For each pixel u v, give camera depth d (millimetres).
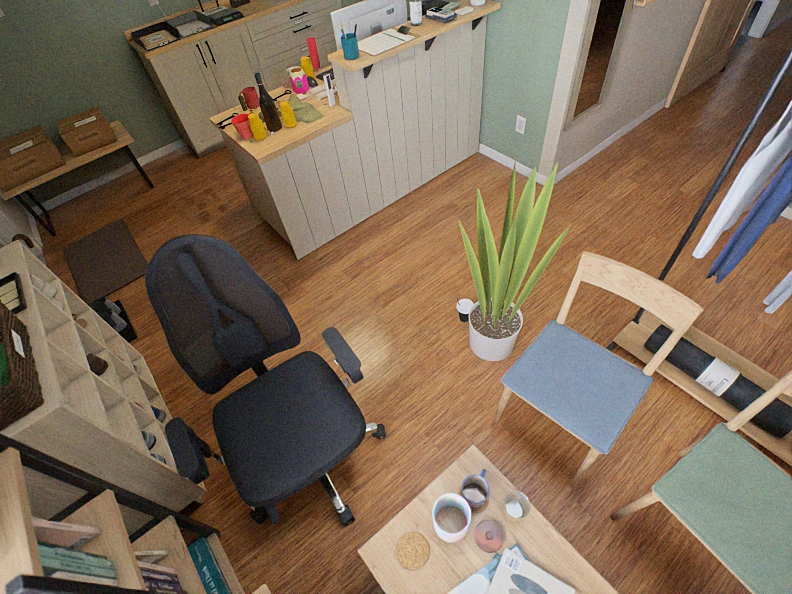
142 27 3082
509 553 1206
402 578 1206
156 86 3303
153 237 3004
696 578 1471
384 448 1890
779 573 1111
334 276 2581
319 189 2467
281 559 1651
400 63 2315
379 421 1972
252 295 1516
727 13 3074
